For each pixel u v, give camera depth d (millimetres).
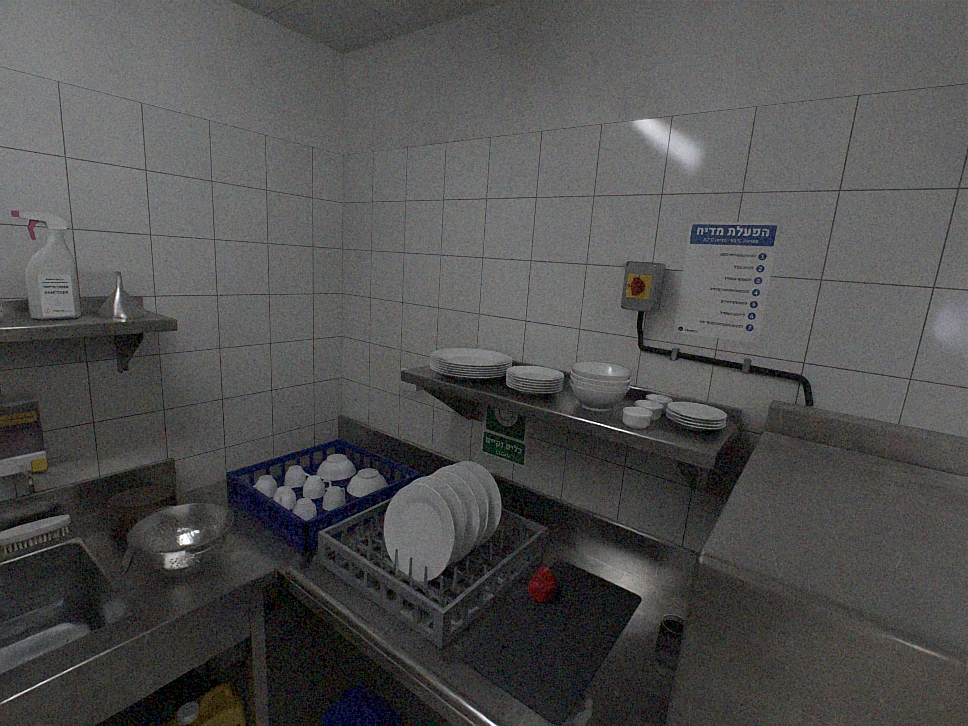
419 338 1905
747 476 847
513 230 1578
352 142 1996
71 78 1309
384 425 2105
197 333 1698
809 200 1090
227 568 1309
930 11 931
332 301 2132
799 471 885
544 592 1276
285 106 1805
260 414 1950
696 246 1248
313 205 1974
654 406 1233
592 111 1368
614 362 1426
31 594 1318
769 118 1116
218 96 1614
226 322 1774
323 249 2049
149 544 1303
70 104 1317
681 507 1360
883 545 646
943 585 564
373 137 1917
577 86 1385
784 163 1110
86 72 1332
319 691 1939
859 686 503
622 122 1321
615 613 1280
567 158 1432
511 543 1531
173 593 1200
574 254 1459
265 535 1523
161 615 1125
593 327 1452
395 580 1208
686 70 1208
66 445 1448
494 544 1547
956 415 985
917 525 708
